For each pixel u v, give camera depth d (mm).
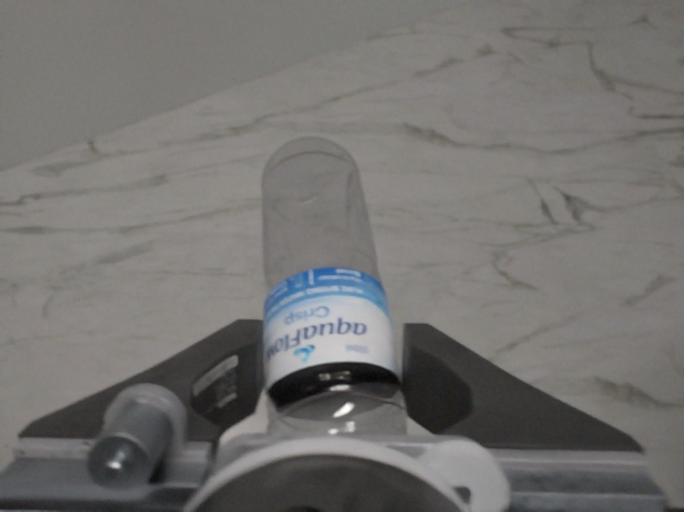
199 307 586
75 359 549
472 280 637
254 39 668
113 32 556
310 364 179
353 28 750
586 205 701
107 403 130
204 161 665
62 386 537
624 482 109
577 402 588
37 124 602
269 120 702
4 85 541
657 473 565
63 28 524
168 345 565
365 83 747
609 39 840
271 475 81
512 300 632
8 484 105
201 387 148
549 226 681
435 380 164
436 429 166
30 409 525
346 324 187
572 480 109
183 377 145
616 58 824
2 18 485
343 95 734
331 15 705
